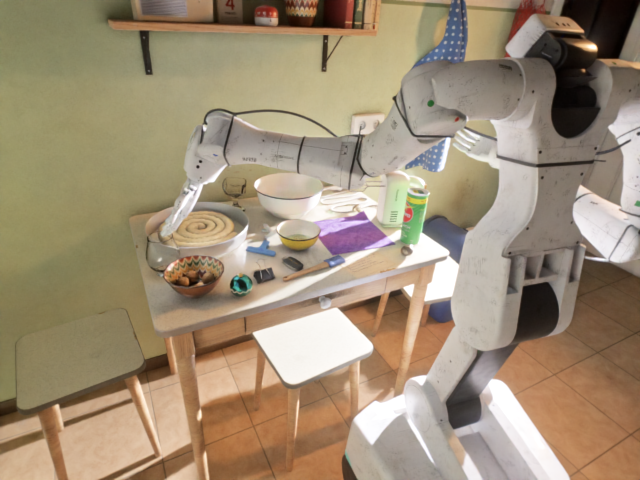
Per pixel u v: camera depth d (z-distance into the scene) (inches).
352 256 48.97
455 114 25.10
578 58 26.48
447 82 24.62
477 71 24.41
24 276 53.76
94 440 58.08
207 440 58.85
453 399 41.68
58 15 43.31
